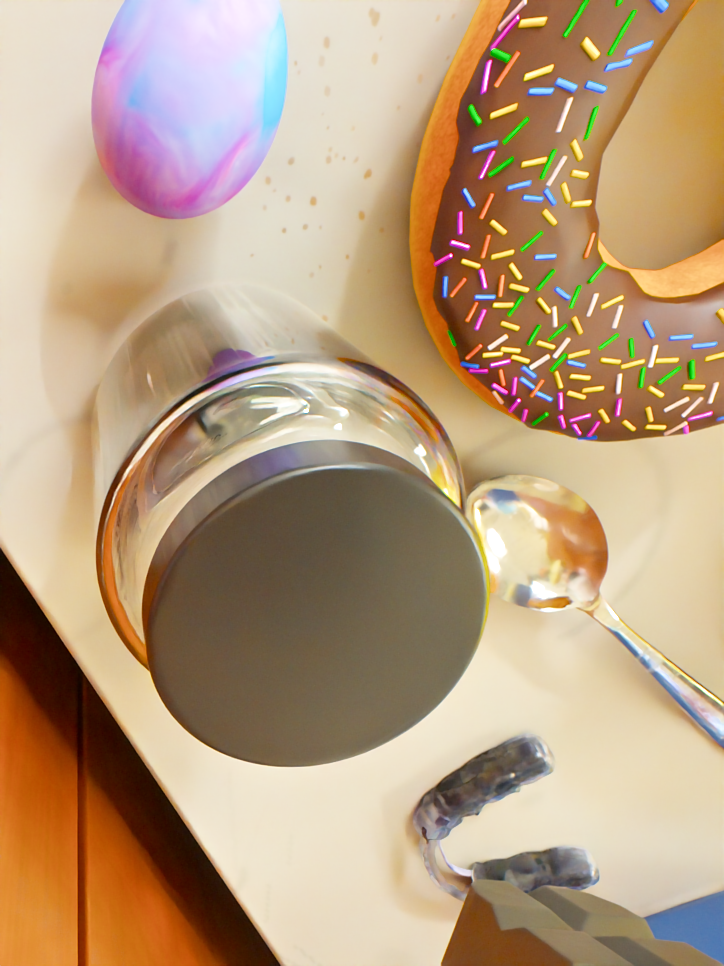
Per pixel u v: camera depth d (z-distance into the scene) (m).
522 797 0.287
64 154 0.195
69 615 0.258
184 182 0.170
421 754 0.280
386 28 0.184
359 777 0.286
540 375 0.189
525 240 0.177
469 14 0.184
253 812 0.295
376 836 0.299
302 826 0.298
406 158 0.194
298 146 0.193
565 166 0.171
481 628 0.129
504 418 0.222
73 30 0.185
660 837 0.294
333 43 0.185
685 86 0.191
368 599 0.127
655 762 0.277
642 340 0.185
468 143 0.171
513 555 0.239
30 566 0.250
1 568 0.341
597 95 0.167
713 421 0.194
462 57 0.173
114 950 0.270
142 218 0.201
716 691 0.263
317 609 0.128
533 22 0.163
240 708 0.138
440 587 0.125
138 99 0.163
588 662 0.259
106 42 0.168
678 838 0.293
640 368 0.186
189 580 0.126
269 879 0.312
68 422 0.227
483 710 0.270
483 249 0.178
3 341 0.217
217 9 0.157
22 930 0.222
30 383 0.222
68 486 0.237
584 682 0.263
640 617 0.250
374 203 0.198
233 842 0.303
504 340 0.187
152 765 0.287
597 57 0.164
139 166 0.170
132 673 0.268
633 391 0.188
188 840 0.416
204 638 0.131
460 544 0.122
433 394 0.220
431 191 0.180
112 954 0.267
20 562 0.249
